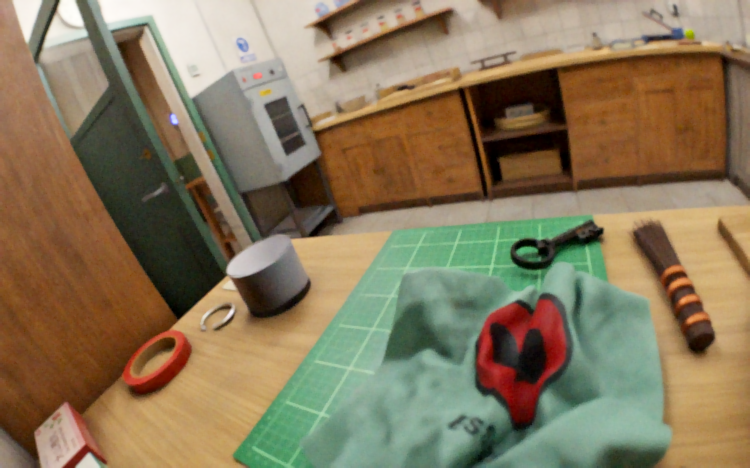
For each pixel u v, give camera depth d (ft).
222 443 0.857
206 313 1.571
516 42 6.336
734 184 3.333
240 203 8.529
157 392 1.182
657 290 0.640
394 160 7.950
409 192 8.221
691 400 0.380
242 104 6.846
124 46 13.251
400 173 8.065
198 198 9.620
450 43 7.193
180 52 7.252
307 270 1.598
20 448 0.963
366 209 9.337
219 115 7.377
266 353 1.162
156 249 5.170
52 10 3.245
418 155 7.513
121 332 1.509
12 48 1.037
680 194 4.171
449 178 7.387
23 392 1.085
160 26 6.761
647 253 0.719
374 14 7.710
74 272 1.345
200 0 7.624
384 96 7.516
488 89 7.265
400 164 7.926
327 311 1.245
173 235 4.595
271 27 9.380
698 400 0.368
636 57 3.836
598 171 5.396
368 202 9.049
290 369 1.041
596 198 5.421
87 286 1.391
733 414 0.279
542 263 0.894
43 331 1.204
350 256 1.549
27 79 1.127
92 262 1.418
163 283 5.820
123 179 4.550
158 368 1.225
